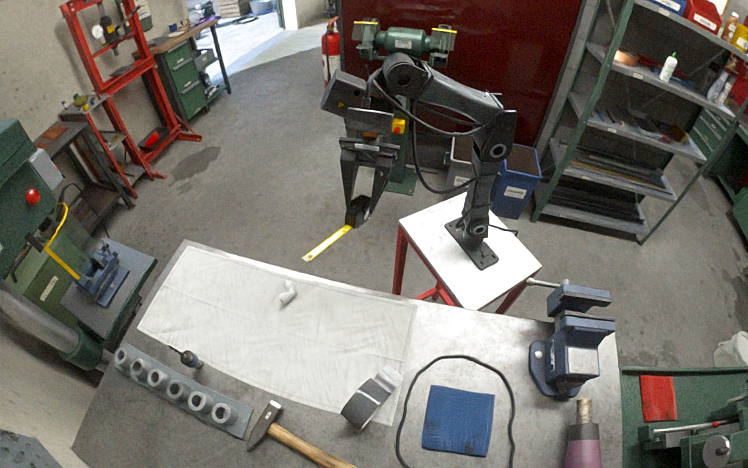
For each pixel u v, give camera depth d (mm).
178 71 2370
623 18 976
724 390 534
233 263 773
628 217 1900
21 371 554
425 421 535
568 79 1598
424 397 572
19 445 223
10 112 1162
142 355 575
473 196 705
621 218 1906
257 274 755
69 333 622
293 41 4569
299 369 603
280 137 2660
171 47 2186
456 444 500
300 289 733
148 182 2266
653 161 1772
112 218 1984
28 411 385
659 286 1672
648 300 1608
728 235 1983
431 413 544
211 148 2566
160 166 2408
